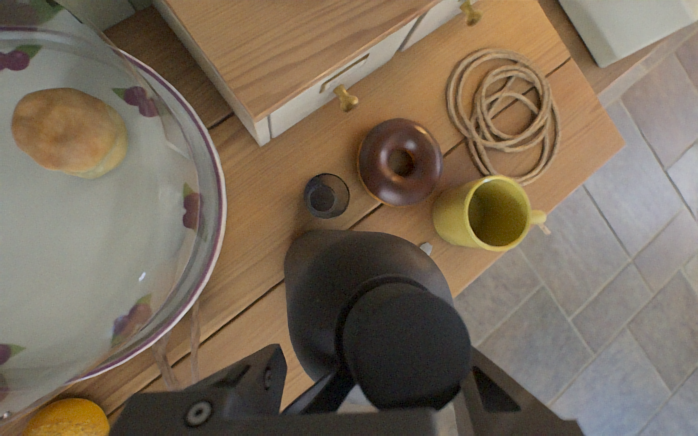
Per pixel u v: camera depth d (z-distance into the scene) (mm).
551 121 490
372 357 117
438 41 457
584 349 1545
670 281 1662
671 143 1694
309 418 92
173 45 387
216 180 291
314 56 307
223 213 291
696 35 1755
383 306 119
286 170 409
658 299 1643
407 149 415
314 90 338
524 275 1494
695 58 1748
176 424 94
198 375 360
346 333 132
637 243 1629
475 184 366
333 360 147
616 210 1610
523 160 478
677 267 1674
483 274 1453
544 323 1507
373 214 429
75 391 355
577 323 1542
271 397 132
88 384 357
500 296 1466
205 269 286
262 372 125
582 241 1564
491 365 128
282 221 405
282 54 301
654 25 523
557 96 494
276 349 142
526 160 479
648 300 1634
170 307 285
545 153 479
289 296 178
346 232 205
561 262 1536
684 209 1697
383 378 118
